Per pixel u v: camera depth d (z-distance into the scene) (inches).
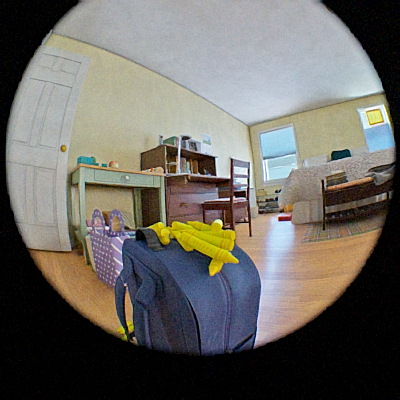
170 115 107.22
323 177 77.16
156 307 8.24
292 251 45.70
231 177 71.69
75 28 50.96
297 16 54.57
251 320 7.89
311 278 25.06
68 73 51.27
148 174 61.30
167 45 80.69
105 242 29.07
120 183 52.73
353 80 92.67
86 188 61.11
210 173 100.83
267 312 18.37
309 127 156.05
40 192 39.19
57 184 45.15
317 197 77.48
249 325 7.71
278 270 34.63
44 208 39.17
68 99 51.77
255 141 195.50
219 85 122.36
